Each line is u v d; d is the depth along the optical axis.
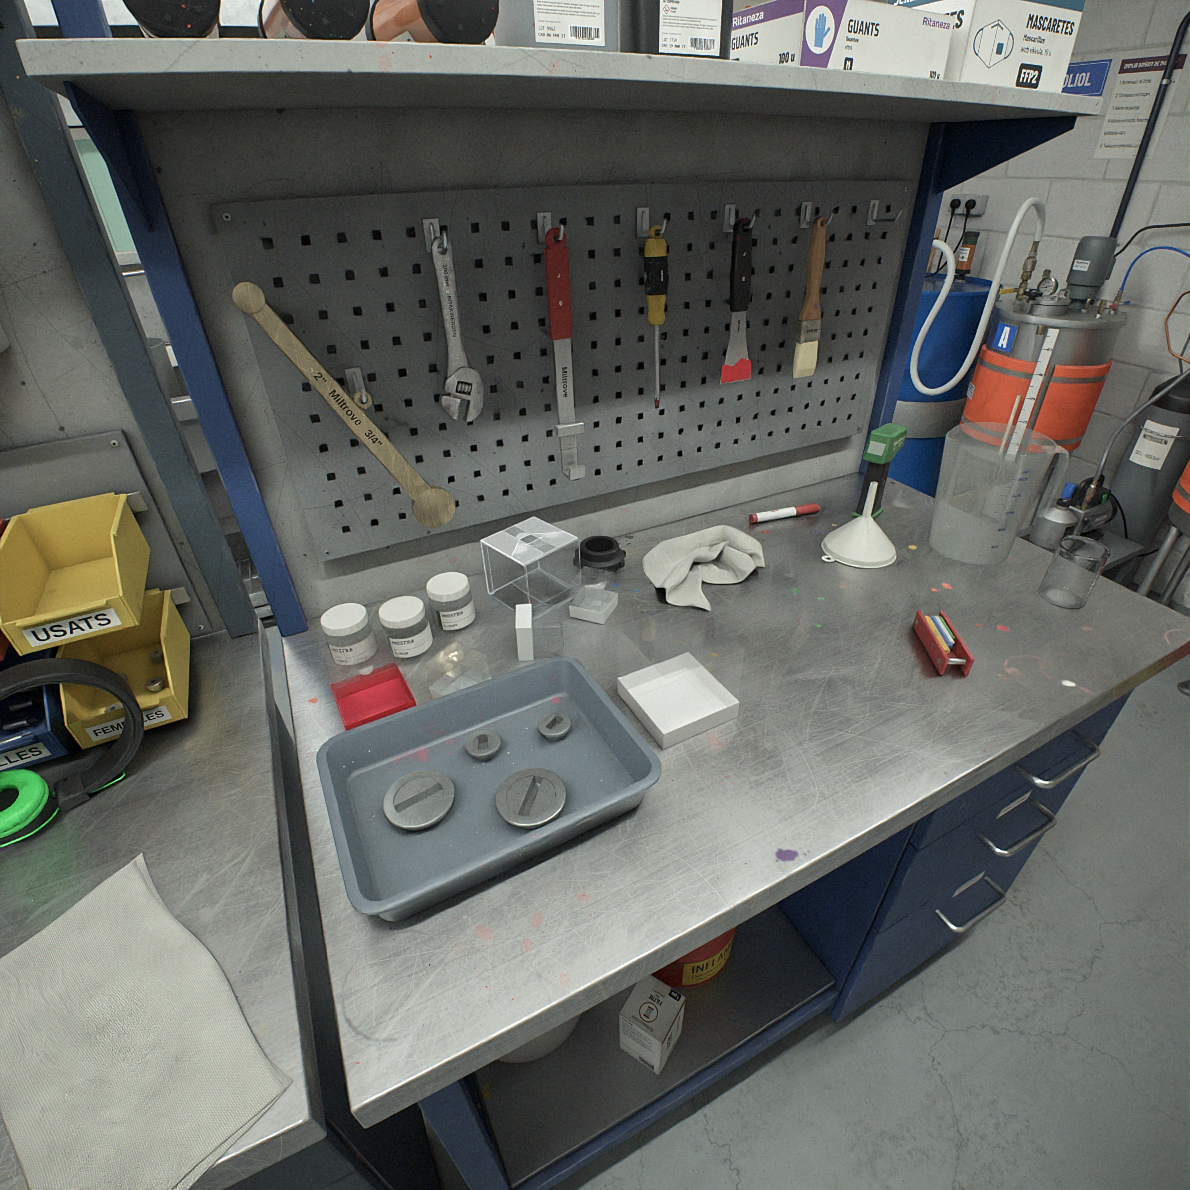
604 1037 1.019
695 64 0.543
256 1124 0.396
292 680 0.794
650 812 0.620
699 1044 1.007
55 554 0.682
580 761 0.671
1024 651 0.810
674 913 0.534
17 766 0.627
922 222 1.018
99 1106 0.401
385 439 0.755
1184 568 2.091
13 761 0.622
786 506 1.172
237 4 1.576
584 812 0.563
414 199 0.683
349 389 0.750
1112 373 2.363
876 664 0.796
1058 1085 1.117
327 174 0.654
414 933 0.523
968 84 0.677
